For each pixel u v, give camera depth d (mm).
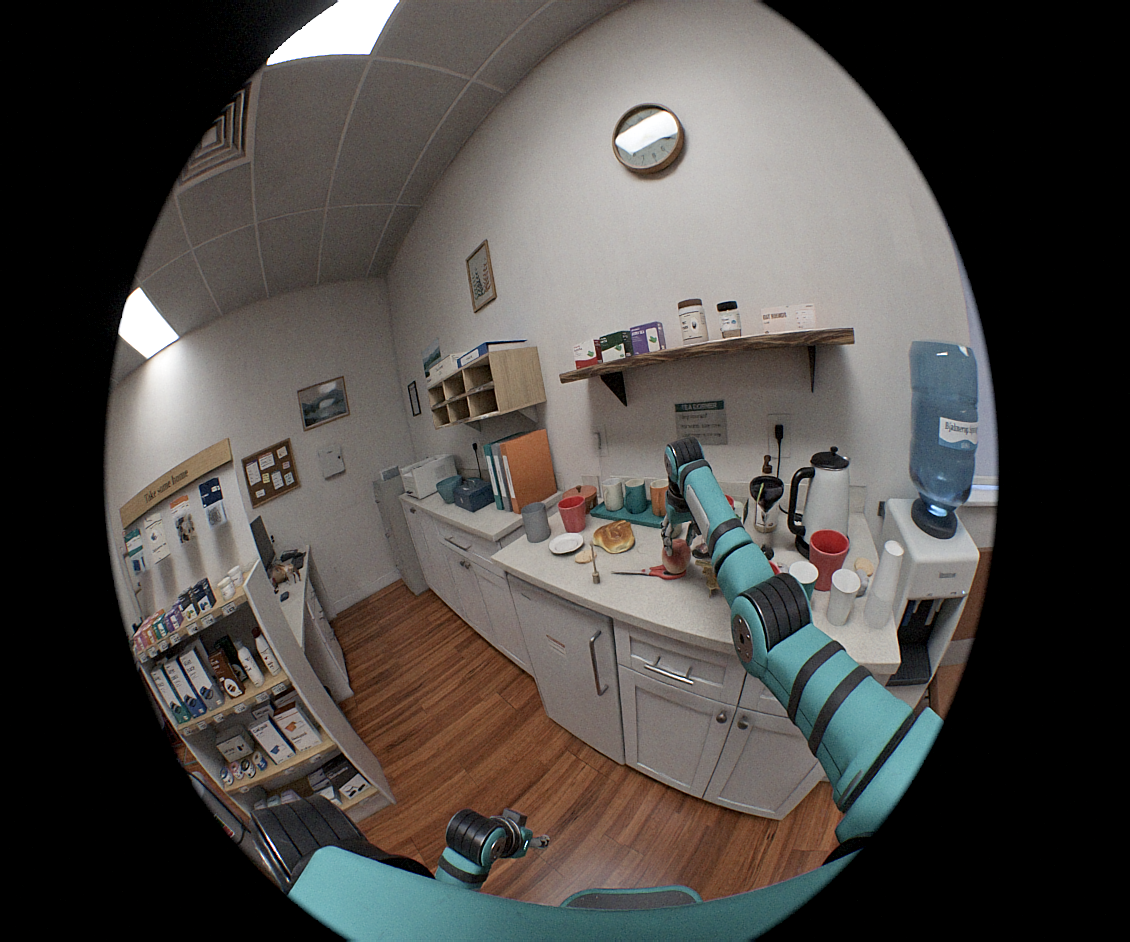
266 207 814
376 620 2262
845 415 562
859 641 271
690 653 542
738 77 339
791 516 565
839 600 329
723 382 853
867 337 438
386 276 2699
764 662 217
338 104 540
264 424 1854
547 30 536
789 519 571
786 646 199
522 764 1025
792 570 453
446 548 1767
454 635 2001
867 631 272
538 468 1443
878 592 266
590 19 461
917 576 230
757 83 306
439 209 1681
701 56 365
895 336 351
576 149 899
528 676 1553
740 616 268
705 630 505
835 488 463
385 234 1983
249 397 1700
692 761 613
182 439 1064
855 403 526
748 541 334
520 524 1328
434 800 830
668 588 665
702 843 478
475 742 1158
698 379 916
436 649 1871
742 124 448
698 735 578
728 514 371
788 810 338
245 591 510
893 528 383
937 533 204
